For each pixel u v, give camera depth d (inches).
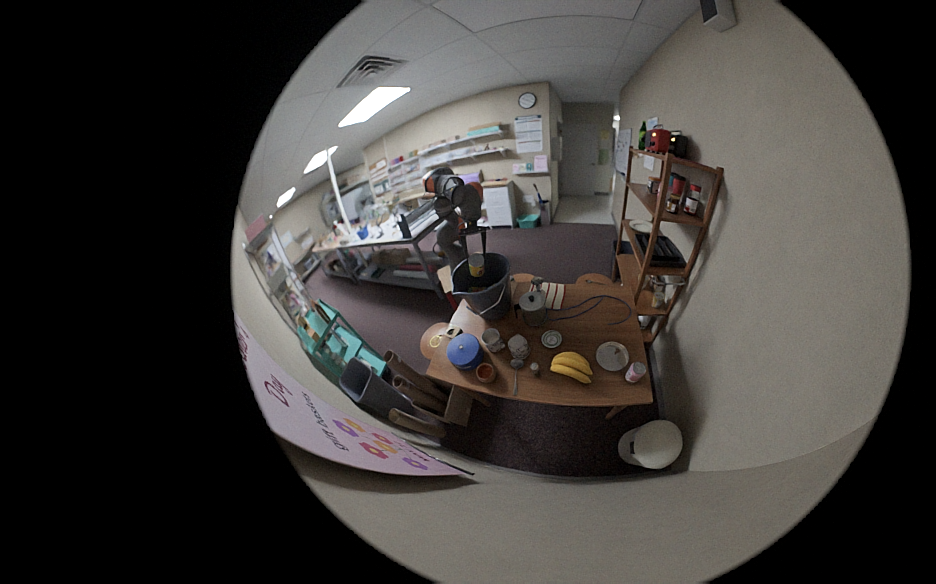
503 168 120.42
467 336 31.08
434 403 36.56
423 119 89.27
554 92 103.66
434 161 113.09
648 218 70.83
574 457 35.36
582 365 27.55
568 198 196.96
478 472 20.90
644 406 46.45
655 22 17.82
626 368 29.84
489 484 15.85
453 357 27.32
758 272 19.57
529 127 102.26
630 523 6.38
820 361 6.48
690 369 35.16
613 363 30.71
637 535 4.09
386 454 7.48
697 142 31.91
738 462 11.37
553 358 29.86
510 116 96.87
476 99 86.54
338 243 65.22
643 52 37.84
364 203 153.18
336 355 26.19
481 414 43.44
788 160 10.81
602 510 10.40
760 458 8.14
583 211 165.76
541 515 8.70
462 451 32.69
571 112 153.05
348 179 126.45
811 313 9.44
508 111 94.50
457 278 33.96
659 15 14.21
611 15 18.73
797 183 10.46
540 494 15.94
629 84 73.66
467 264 36.62
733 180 23.41
